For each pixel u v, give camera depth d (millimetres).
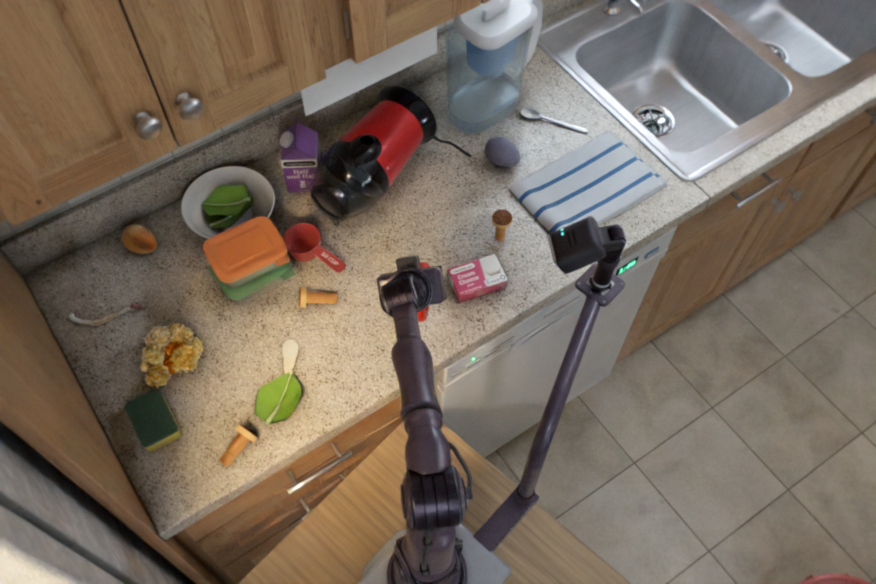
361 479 1617
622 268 1732
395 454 1643
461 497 943
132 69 1040
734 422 2447
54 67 977
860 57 1917
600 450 2403
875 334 2594
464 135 1801
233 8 1062
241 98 1183
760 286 2681
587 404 2475
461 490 946
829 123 1820
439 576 1161
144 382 1507
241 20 1083
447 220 1688
